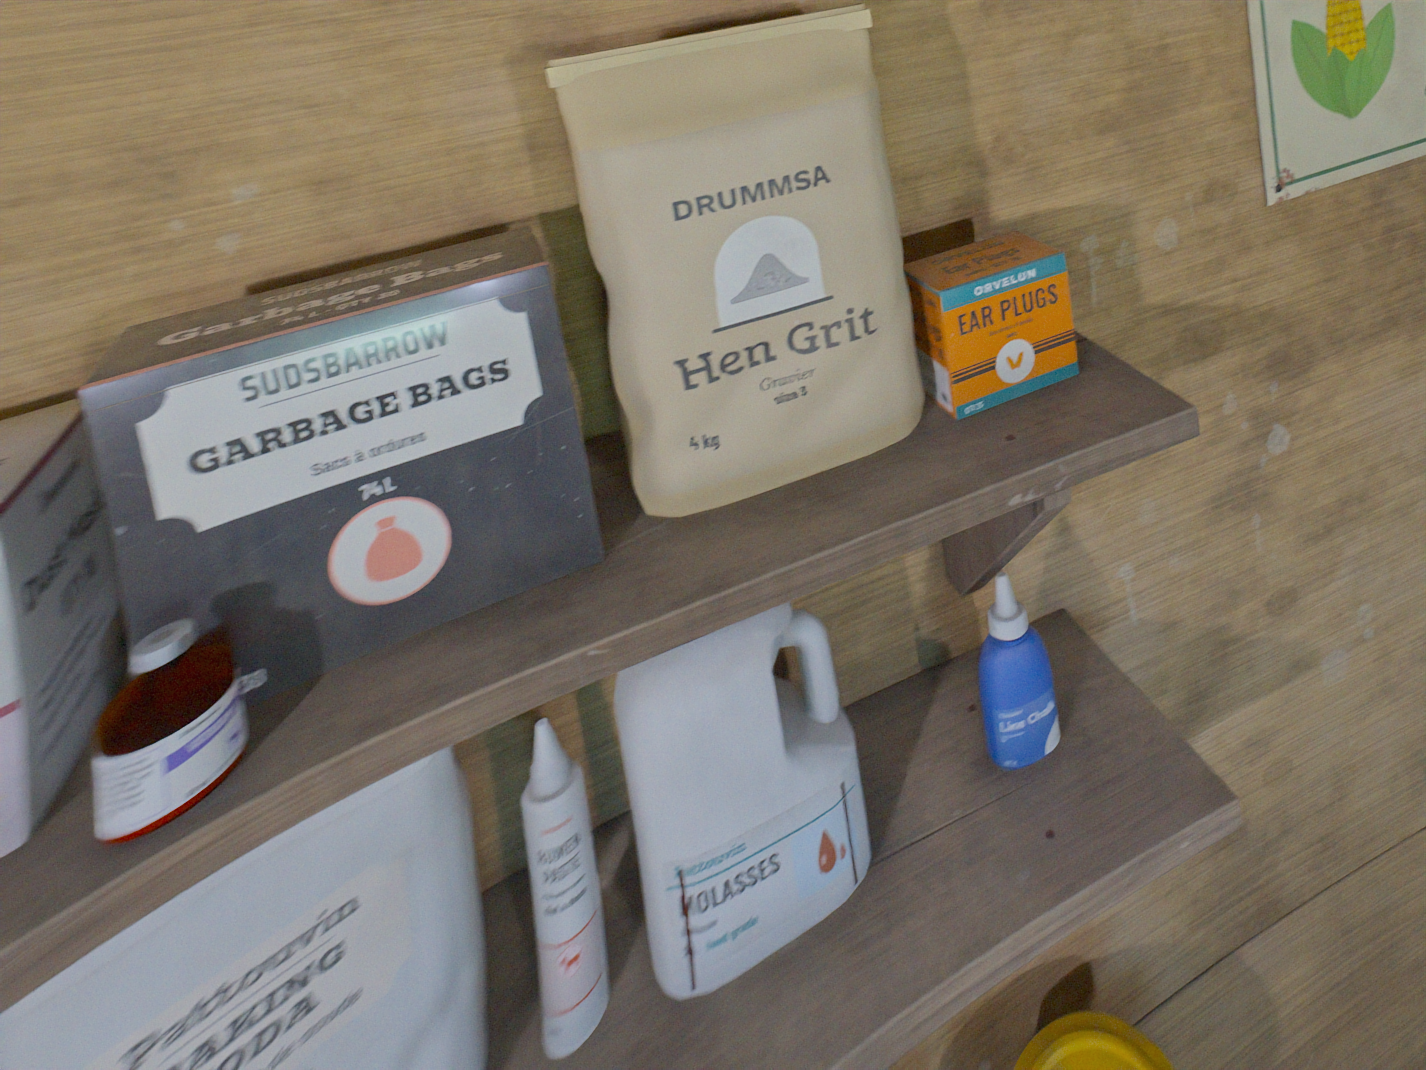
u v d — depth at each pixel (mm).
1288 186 1088
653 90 689
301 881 640
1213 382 1079
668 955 735
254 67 722
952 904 767
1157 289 1039
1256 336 1095
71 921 532
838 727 792
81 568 619
